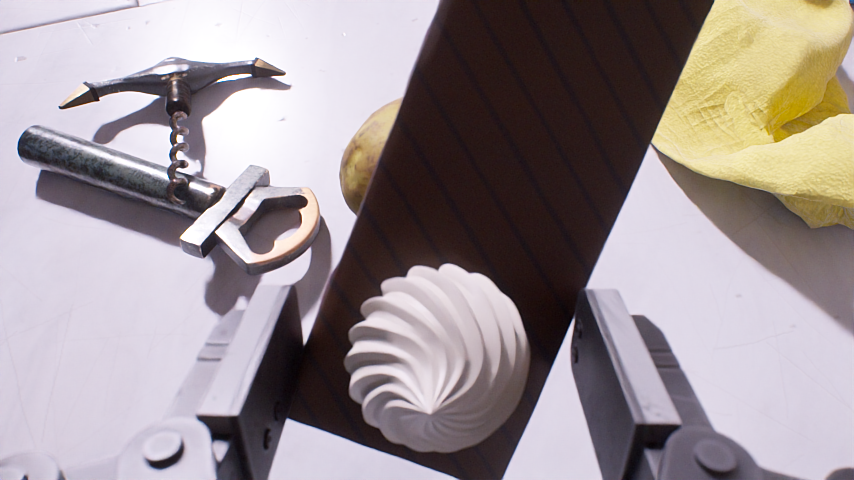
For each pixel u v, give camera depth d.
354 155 0.224
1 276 0.239
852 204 0.210
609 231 0.118
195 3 0.334
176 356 0.222
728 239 0.252
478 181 0.116
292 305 0.115
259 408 0.094
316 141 0.279
